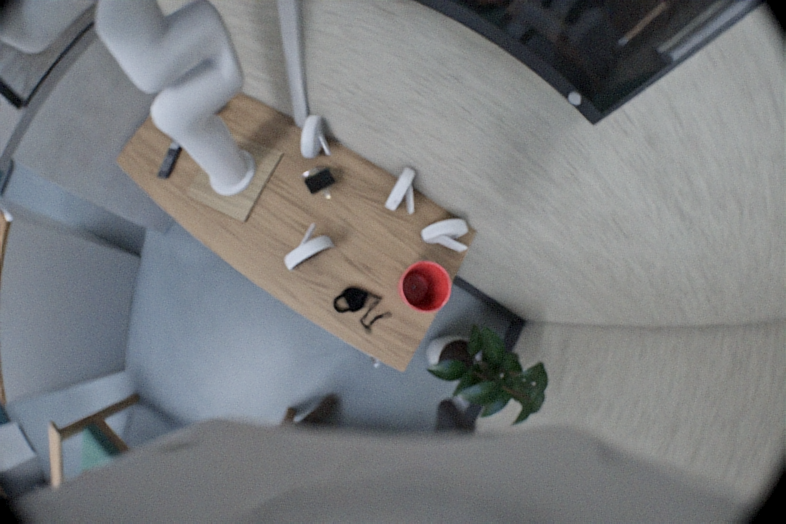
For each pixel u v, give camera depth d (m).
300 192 0.588
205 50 0.228
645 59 0.094
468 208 0.592
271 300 1.011
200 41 0.207
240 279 0.998
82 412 0.597
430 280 0.584
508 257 0.686
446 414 0.094
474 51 0.249
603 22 0.096
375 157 0.612
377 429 0.990
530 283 0.743
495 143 0.374
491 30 0.168
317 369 0.996
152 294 0.890
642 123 0.178
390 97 0.403
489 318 1.178
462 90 0.317
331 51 0.354
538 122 0.289
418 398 1.050
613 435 0.396
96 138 0.385
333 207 0.597
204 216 0.532
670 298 0.342
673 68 0.078
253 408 0.906
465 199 0.567
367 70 0.366
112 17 0.081
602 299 0.548
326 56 0.369
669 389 0.315
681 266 0.268
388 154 0.572
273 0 0.272
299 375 0.977
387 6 0.237
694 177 0.159
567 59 0.148
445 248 0.631
